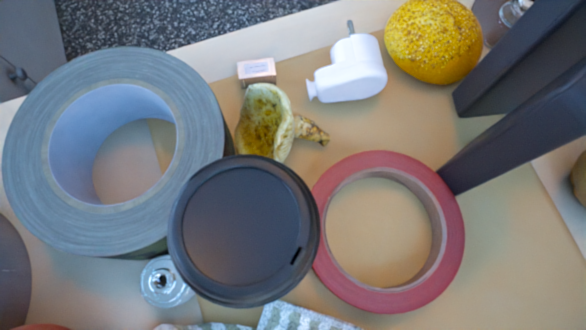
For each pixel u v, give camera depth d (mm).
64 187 209
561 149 272
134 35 1336
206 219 146
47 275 238
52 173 207
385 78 254
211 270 140
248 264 140
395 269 244
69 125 227
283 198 148
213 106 220
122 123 267
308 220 143
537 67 209
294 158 265
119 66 227
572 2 160
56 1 1374
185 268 139
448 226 234
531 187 262
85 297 235
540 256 248
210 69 285
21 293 225
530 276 244
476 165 206
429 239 250
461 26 260
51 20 1212
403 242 249
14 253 228
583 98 132
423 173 244
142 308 234
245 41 293
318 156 266
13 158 209
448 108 279
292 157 265
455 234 233
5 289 212
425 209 256
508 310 238
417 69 269
